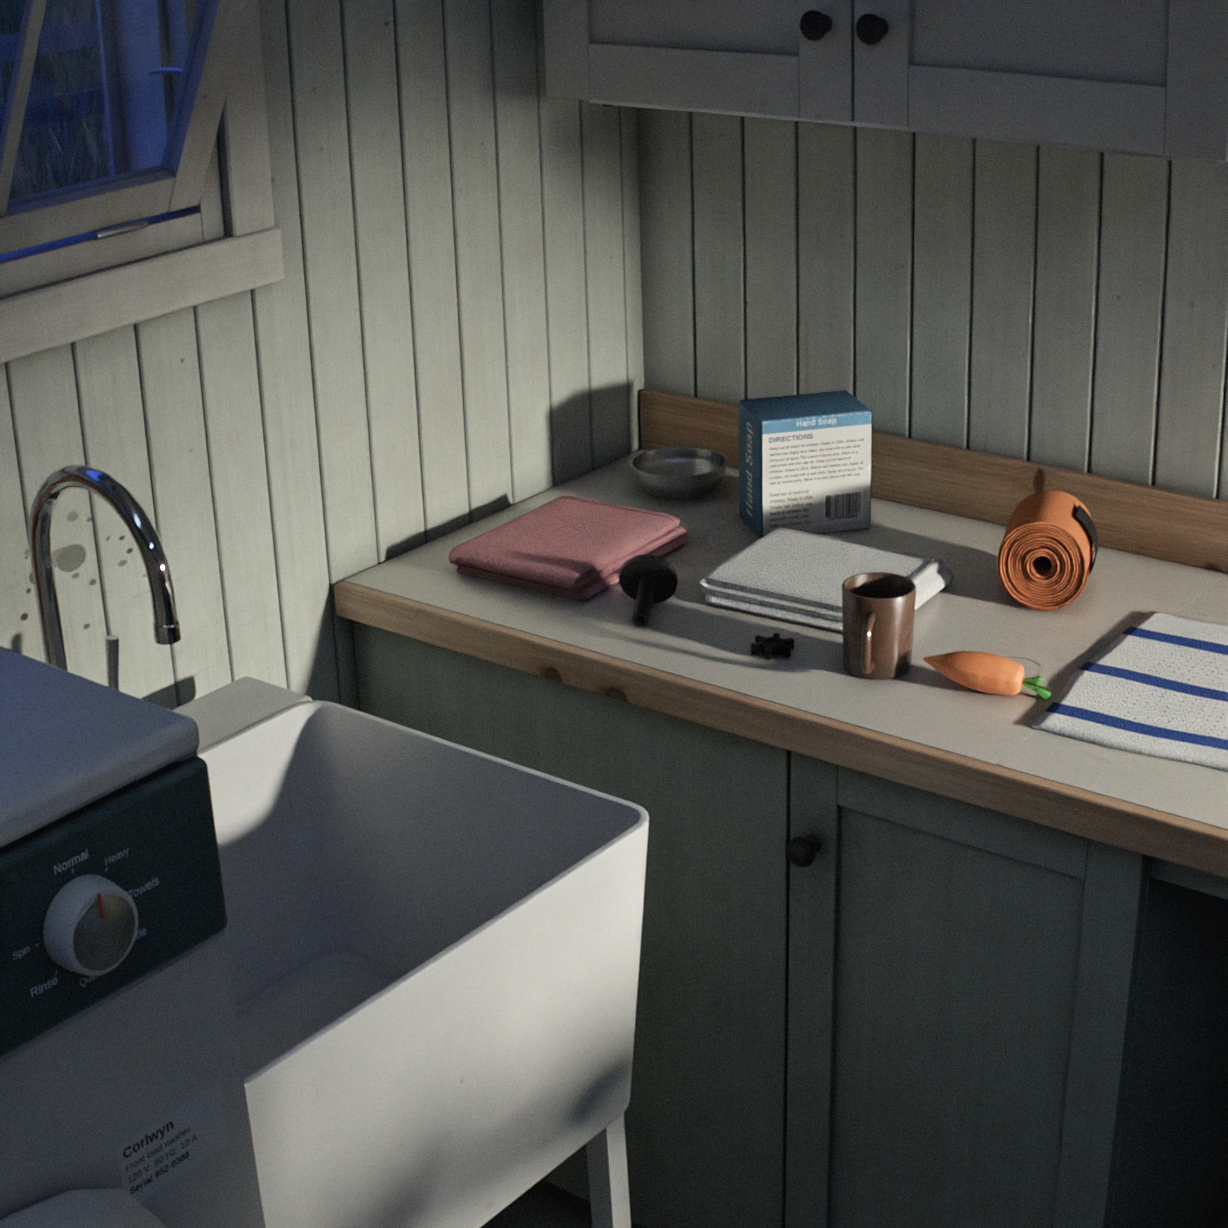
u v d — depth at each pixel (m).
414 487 2.615
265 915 2.247
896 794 2.112
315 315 2.405
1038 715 2.113
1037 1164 2.161
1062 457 2.579
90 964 1.150
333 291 2.421
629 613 2.406
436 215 2.537
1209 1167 2.412
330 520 2.502
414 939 2.258
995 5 2.095
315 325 2.409
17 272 2.042
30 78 1.899
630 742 2.327
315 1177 1.684
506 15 2.558
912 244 2.619
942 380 2.655
